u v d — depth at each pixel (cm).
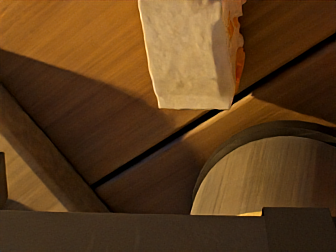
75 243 9.8
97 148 32.5
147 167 32.4
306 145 28.2
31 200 32.4
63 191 32.1
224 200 27.3
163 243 9.8
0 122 31.0
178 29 26.1
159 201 33.1
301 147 28.2
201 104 27.4
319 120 29.2
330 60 27.9
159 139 31.5
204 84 26.9
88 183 33.6
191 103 27.5
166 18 26.0
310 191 26.5
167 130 31.2
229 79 26.7
